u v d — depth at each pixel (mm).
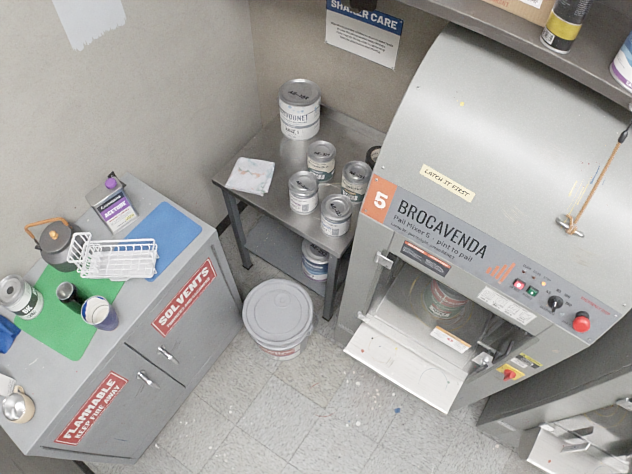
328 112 1754
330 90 1679
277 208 1539
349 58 1491
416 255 1056
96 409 1218
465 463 1765
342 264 2018
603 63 678
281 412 1898
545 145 774
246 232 2398
